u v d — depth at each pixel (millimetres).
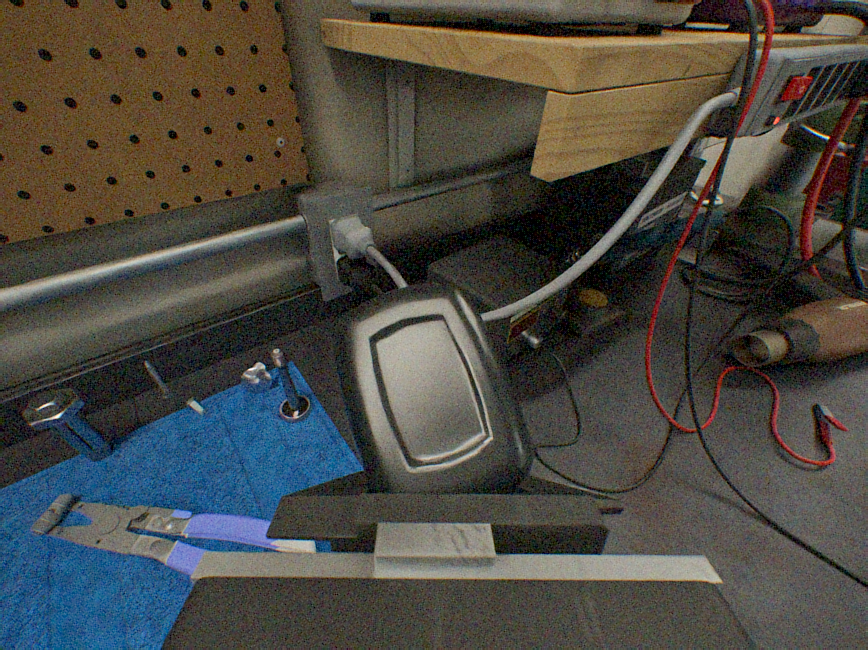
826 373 436
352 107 376
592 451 350
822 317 409
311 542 265
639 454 349
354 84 365
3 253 278
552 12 182
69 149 252
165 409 372
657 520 303
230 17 265
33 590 252
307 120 357
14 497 299
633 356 449
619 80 188
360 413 89
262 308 419
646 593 66
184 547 264
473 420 88
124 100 256
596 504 79
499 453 85
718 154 1091
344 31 292
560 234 549
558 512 76
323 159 387
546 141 190
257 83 296
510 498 79
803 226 494
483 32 215
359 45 284
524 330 410
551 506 77
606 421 376
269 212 382
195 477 315
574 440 354
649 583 68
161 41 251
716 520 305
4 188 244
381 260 335
